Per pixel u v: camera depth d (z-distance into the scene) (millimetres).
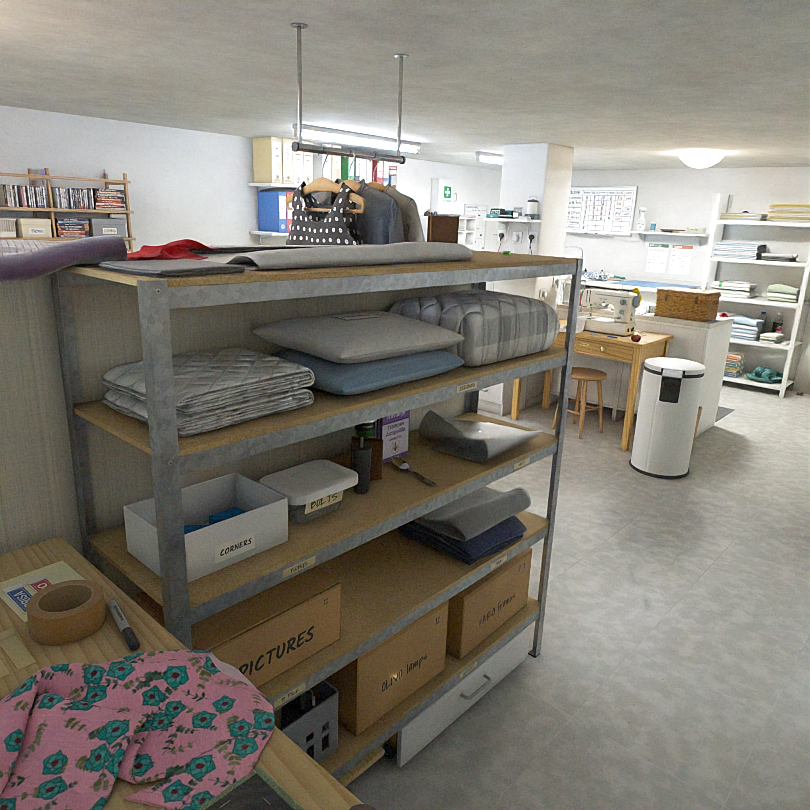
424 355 1568
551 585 2762
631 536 3220
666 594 2728
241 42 2205
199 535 1200
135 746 777
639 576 2859
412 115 3694
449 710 1940
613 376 5008
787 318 6144
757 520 3448
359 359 1376
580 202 7307
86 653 962
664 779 1820
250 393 1207
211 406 1137
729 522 3412
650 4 1663
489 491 2114
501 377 1744
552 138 4500
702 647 2395
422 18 1856
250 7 1815
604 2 1661
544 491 3712
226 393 1165
